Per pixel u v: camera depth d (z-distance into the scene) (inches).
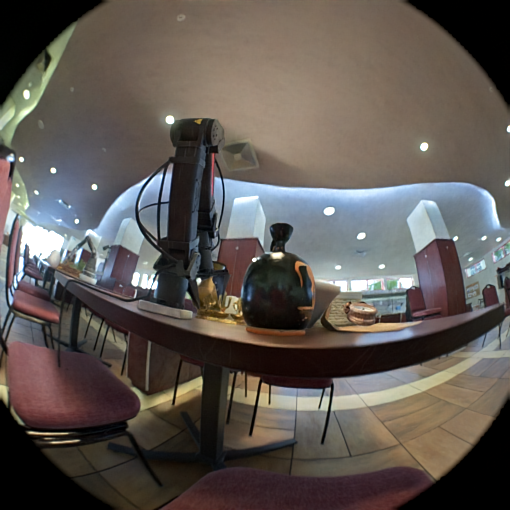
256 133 61.71
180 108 48.90
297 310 7.91
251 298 8.57
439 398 14.04
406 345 3.39
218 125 10.66
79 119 35.23
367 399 34.09
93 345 44.99
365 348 3.86
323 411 33.05
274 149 68.90
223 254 99.95
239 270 93.23
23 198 78.49
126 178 86.51
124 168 77.91
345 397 39.91
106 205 115.19
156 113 49.03
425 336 3.21
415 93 22.43
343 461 10.48
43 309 15.57
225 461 13.33
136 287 42.60
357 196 97.27
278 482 3.16
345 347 4.08
